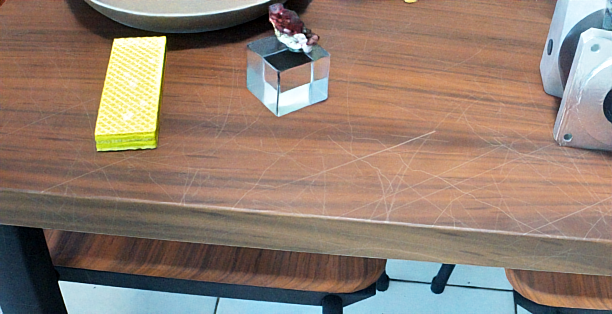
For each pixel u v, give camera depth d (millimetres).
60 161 409
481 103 542
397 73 546
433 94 537
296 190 440
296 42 466
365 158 473
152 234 422
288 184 441
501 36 615
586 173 512
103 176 410
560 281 854
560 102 565
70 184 399
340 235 440
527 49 609
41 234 496
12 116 424
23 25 492
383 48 565
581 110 504
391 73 544
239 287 772
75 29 502
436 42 587
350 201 444
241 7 511
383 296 1366
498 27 624
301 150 465
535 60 600
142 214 410
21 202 391
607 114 510
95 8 493
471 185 478
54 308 530
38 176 396
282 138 469
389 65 551
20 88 444
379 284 1359
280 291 783
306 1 591
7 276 476
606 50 478
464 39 599
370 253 453
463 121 522
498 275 1467
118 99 440
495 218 462
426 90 538
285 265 778
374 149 481
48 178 397
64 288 1195
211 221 421
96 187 403
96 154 420
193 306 1247
